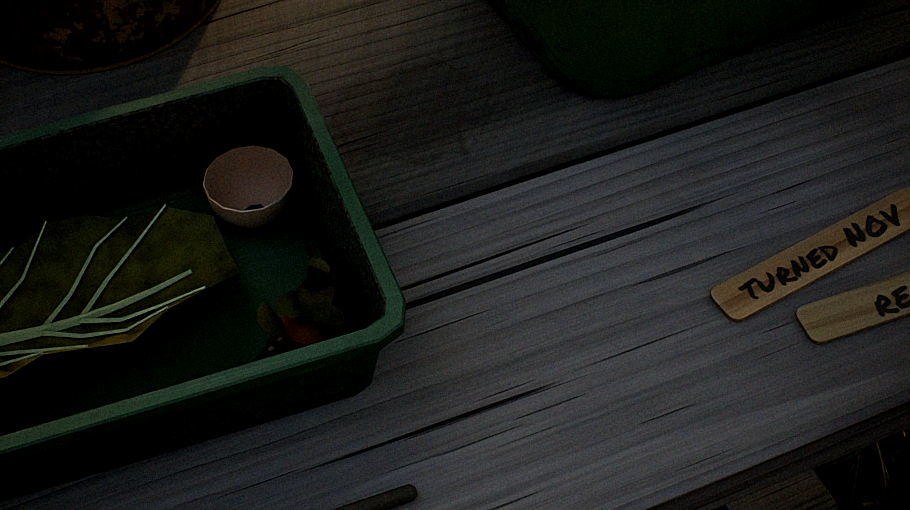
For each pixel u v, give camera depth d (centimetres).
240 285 72.4
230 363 69.6
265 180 75.7
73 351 70.1
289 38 83.7
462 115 79.8
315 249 73.9
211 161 76.0
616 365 69.8
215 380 62.7
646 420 67.9
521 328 71.2
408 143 78.6
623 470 66.3
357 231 67.7
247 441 67.4
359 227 67.8
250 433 67.7
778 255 73.4
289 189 73.0
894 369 69.5
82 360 69.7
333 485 66.0
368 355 66.4
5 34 80.5
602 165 77.5
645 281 72.8
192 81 81.6
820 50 82.8
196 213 73.3
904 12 84.8
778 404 68.4
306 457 66.9
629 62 77.9
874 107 80.0
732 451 66.9
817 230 74.7
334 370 66.2
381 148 78.4
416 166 77.6
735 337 70.7
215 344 70.3
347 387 67.9
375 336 64.1
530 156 77.9
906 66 82.0
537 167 77.8
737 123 79.3
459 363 70.0
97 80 81.8
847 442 69.3
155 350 70.1
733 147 78.2
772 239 74.4
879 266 73.3
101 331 69.2
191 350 70.0
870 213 75.1
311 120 72.0
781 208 75.6
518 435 67.5
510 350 70.4
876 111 79.9
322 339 68.2
